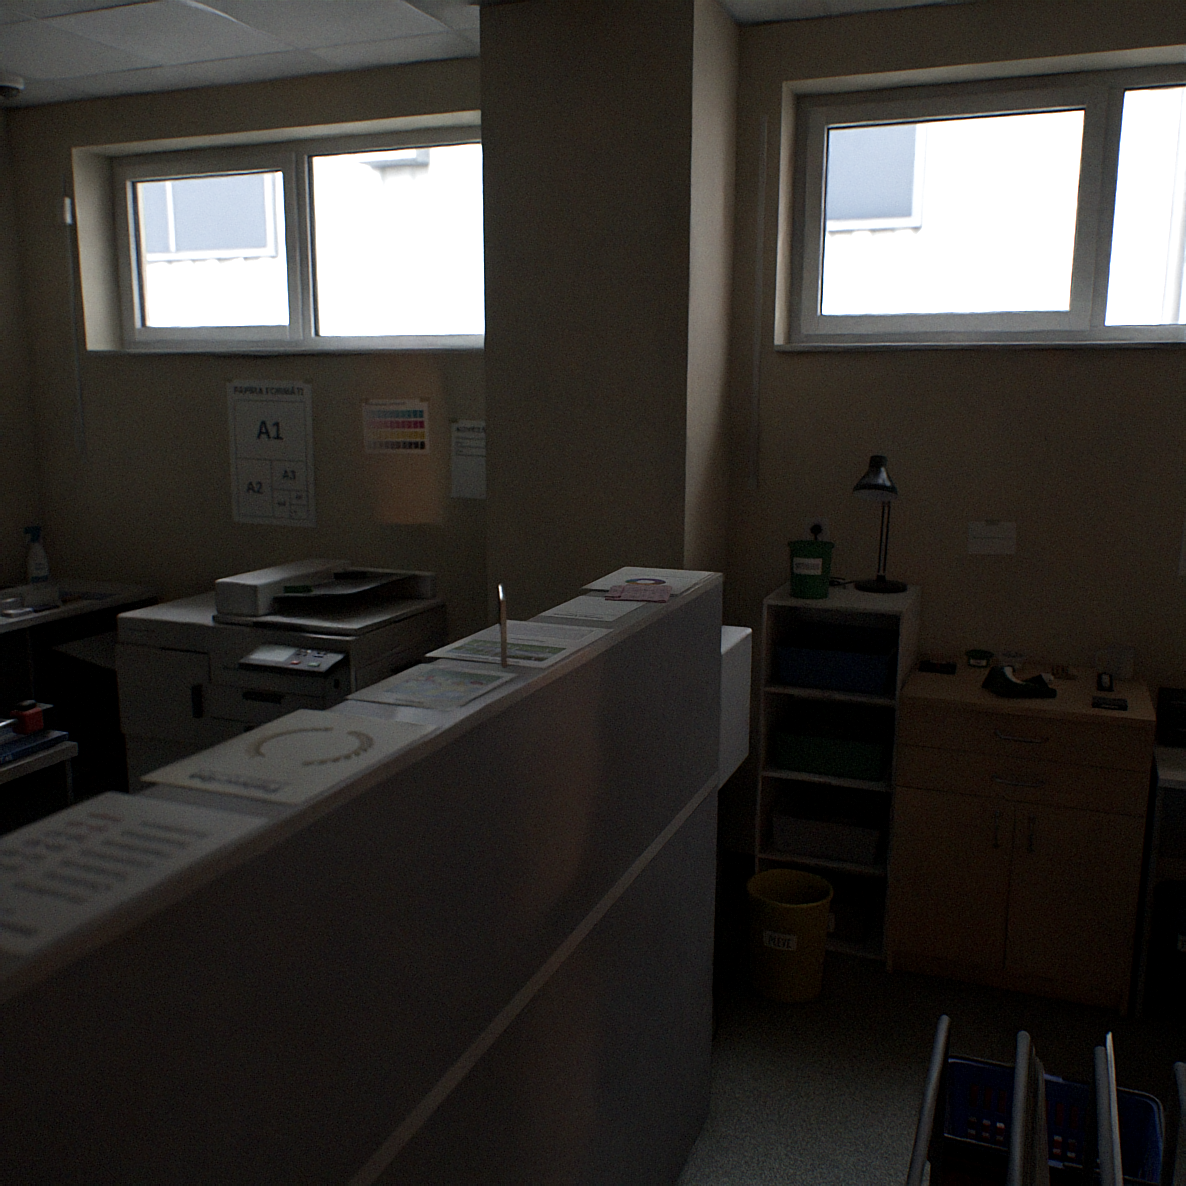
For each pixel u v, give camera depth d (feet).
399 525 15.048
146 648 13.719
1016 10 11.378
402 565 15.135
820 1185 8.602
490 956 5.328
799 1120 9.357
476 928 5.170
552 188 11.772
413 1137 4.762
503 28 11.678
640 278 11.587
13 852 3.501
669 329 11.565
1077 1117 8.323
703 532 12.498
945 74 11.993
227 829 3.685
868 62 11.967
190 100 15.139
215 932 3.499
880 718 12.922
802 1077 9.934
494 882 5.311
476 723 5.024
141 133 15.517
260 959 3.716
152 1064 3.284
